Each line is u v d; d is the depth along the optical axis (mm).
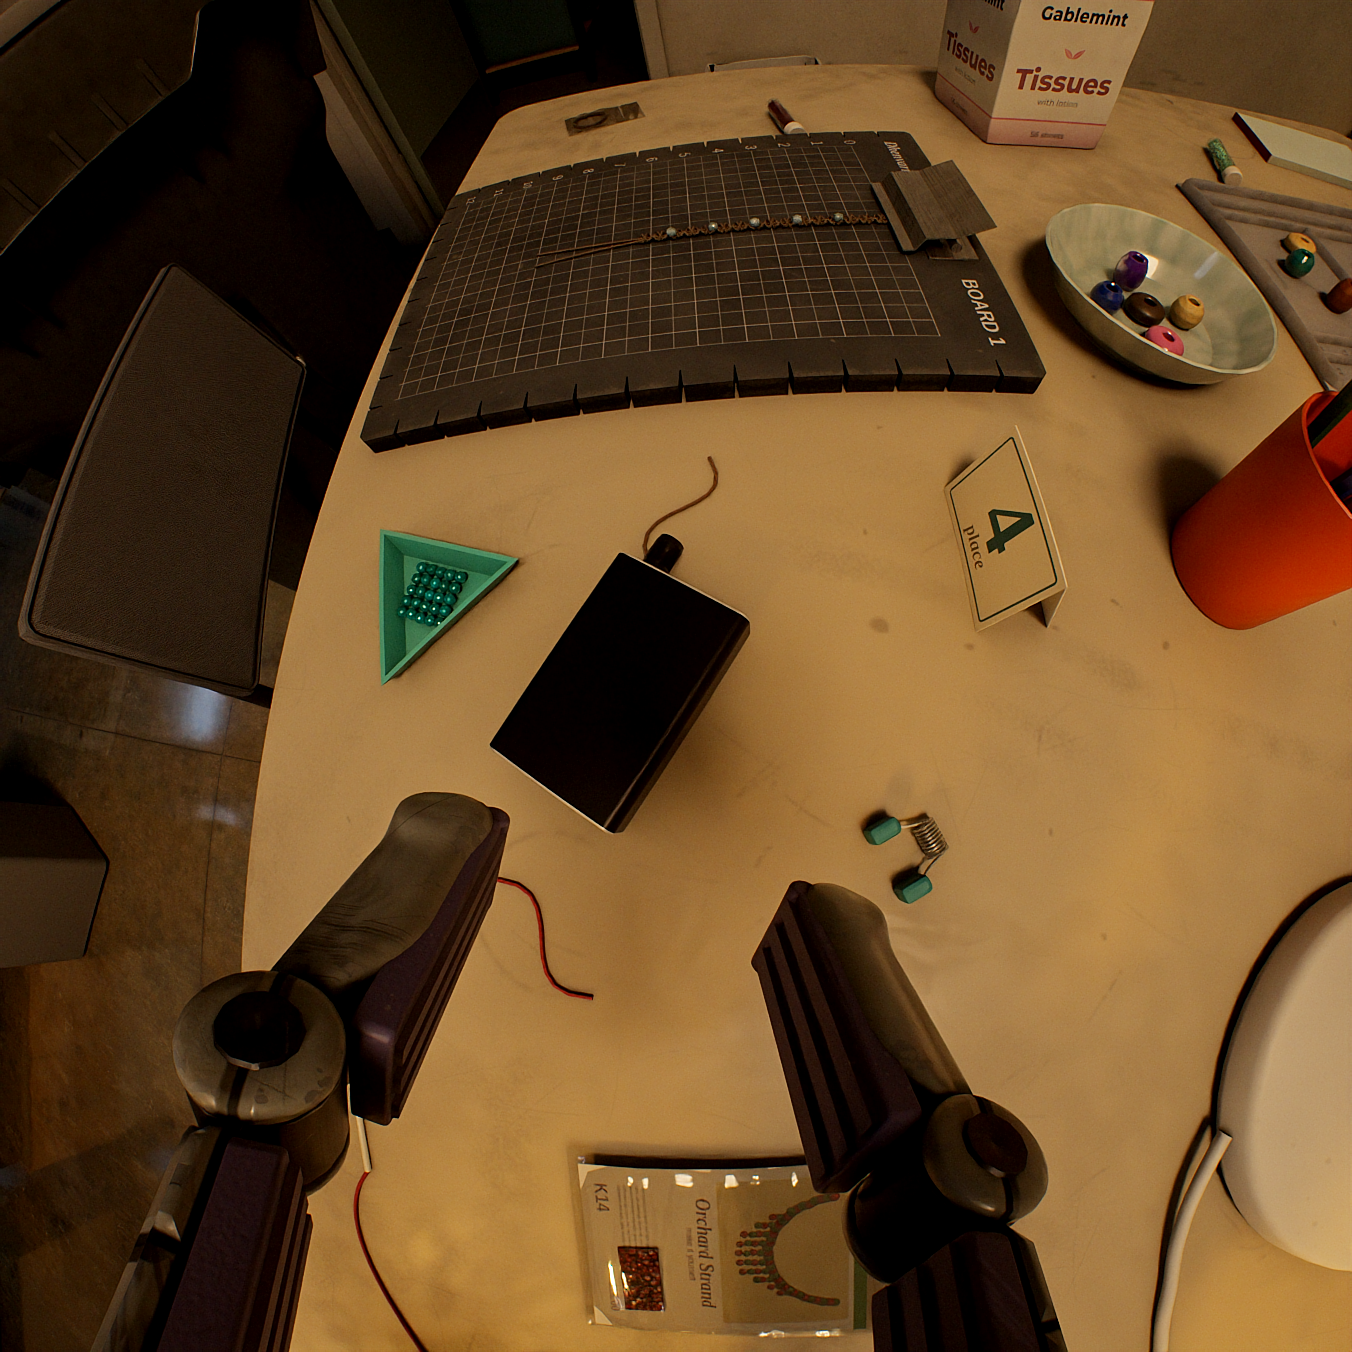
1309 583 127
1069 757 183
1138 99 299
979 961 169
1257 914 142
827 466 240
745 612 228
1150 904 158
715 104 373
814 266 264
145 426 332
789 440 248
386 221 1545
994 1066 155
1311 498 112
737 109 364
